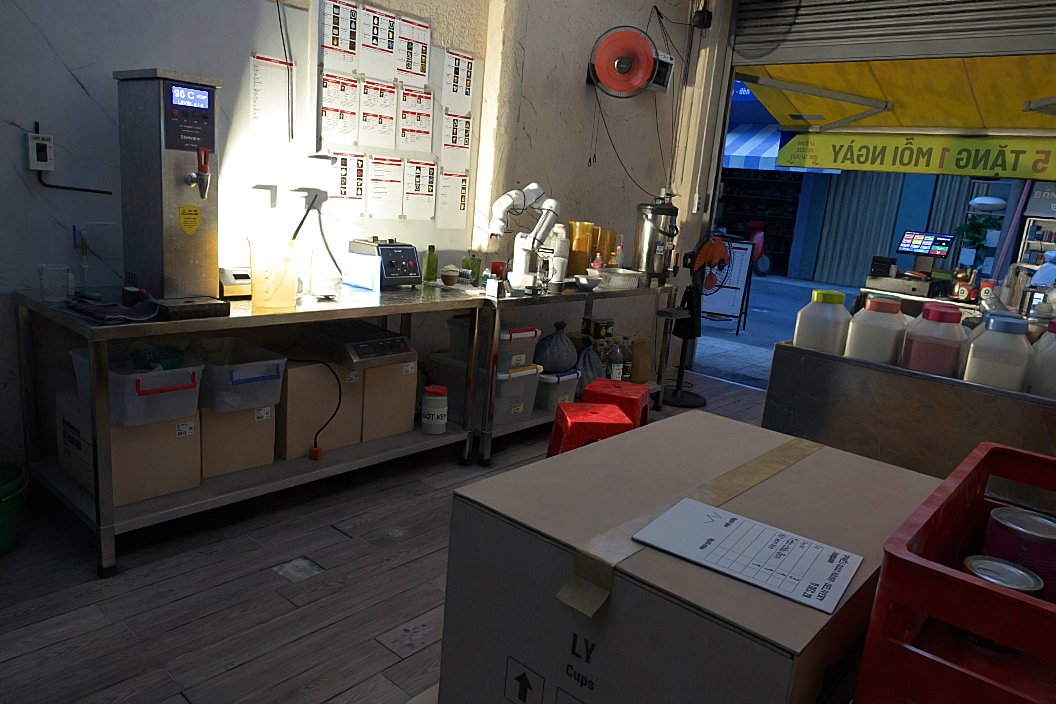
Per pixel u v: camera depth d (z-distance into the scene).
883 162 6.558
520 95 4.099
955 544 0.912
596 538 0.800
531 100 4.347
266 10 3.042
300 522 2.783
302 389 2.895
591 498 0.906
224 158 3.040
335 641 2.097
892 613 0.683
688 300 4.805
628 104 5.081
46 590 2.214
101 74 2.641
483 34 3.960
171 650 1.996
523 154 4.393
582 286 3.940
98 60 2.624
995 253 11.711
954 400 1.432
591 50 4.361
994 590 0.561
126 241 2.678
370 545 2.658
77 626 2.060
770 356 6.773
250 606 2.226
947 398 1.440
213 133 2.539
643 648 0.734
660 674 0.724
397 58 3.571
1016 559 0.852
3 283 2.550
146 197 2.529
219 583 2.332
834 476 1.060
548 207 3.601
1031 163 5.860
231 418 2.705
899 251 5.160
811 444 1.195
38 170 2.546
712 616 0.680
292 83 3.193
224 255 3.127
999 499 1.404
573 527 0.823
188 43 2.840
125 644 2.003
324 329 3.092
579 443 2.834
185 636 2.059
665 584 0.719
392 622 2.210
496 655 0.877
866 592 0.775
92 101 2.637
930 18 4.686
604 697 0.774
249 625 2.134
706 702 0.693
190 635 2.065
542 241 3.614
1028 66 4.941
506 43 3.936
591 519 0.847
